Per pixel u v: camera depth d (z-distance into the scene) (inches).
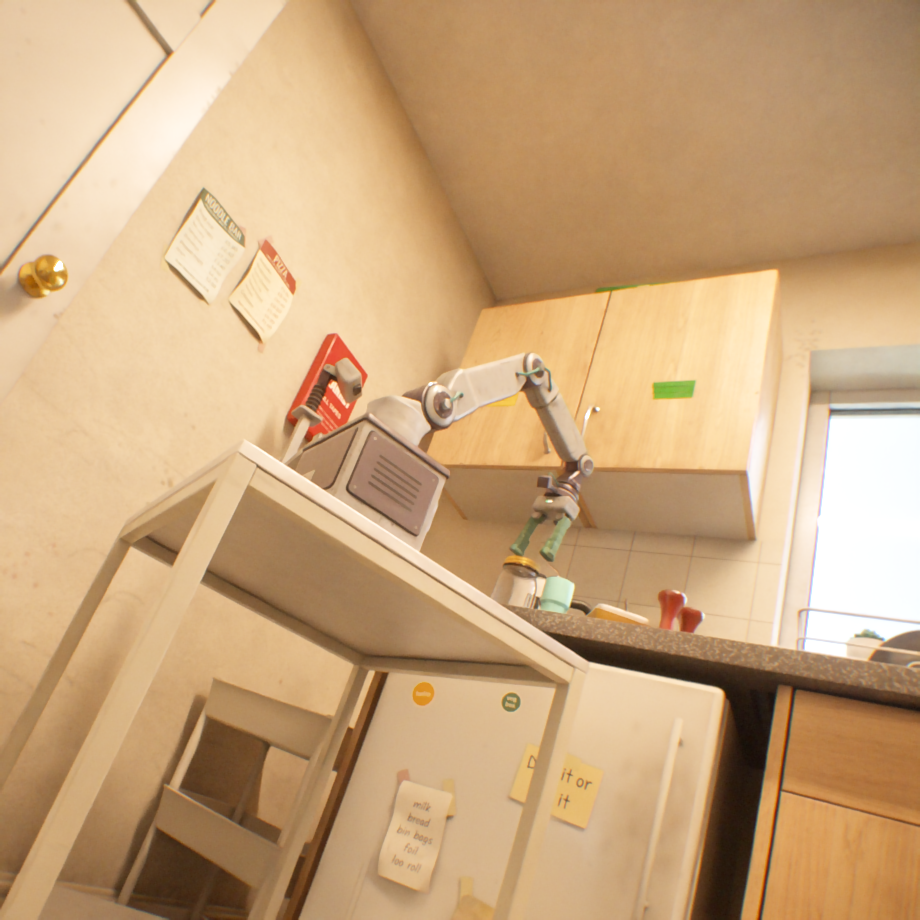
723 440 55.39
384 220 76.14
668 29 59.82
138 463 53.10
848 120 60.32
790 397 66.75
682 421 58.43
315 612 42.84
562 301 74.41
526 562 49.96
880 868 29.08
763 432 59.41
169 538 40.19
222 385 59.28
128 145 42.82
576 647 42.88
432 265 84.86
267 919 42.71
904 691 30.71
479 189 83.70
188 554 22.93
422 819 40.63
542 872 35.65
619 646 39.69
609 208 78.98
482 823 38.72
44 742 48.50
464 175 82.70
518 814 37.89
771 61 58.71
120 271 50.40
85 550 50.03
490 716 41.85
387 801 42.63
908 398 66.50
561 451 52.56
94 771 20.45
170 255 53.58
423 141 80.59
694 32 59.18
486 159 79.53
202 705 60.31
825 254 72.88
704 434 56.63
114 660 52.73
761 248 75.65
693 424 57.69
